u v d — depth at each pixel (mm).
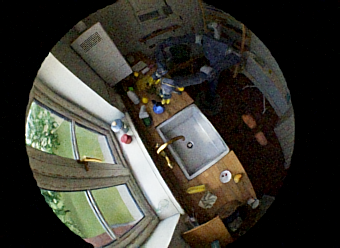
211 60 976
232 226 529
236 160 804
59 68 321
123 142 814
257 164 1378
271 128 1434
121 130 833
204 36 758
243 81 1886
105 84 933
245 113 1708
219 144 979
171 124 1180
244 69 1806
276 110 1407
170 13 1042
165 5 878
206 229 359
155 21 1181
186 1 780
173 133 1279
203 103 1845
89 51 604
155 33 1345
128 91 1037
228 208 589
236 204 558
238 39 1195
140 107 1211
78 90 516
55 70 308
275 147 1297
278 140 1297
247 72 1774
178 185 879
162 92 740
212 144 1128
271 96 1415
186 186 859
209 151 1115
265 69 946
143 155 816
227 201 709
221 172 814
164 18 1166
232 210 514
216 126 1808
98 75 864
